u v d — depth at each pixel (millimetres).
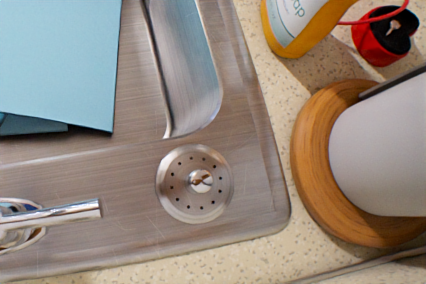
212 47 306
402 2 322
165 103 473
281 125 291
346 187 249
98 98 443
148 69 485
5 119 441
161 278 264
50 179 279
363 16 295
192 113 377
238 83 297
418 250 260
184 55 376
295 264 265
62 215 201
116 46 463
